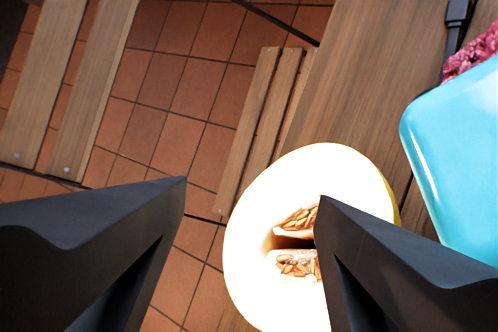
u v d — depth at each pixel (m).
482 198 0.186
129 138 1.879
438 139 0.201
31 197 2.227
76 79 0.676
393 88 0.407
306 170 0.338
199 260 1.529
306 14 1.479
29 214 0.056
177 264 1.582
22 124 0.650
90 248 0.052
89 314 0.072
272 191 0.351
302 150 0.343
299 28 1.484
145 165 1.786
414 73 0.399
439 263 0.066
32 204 0.060
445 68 0.354
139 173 1.797
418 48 0.401
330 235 0.097
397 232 0.081
